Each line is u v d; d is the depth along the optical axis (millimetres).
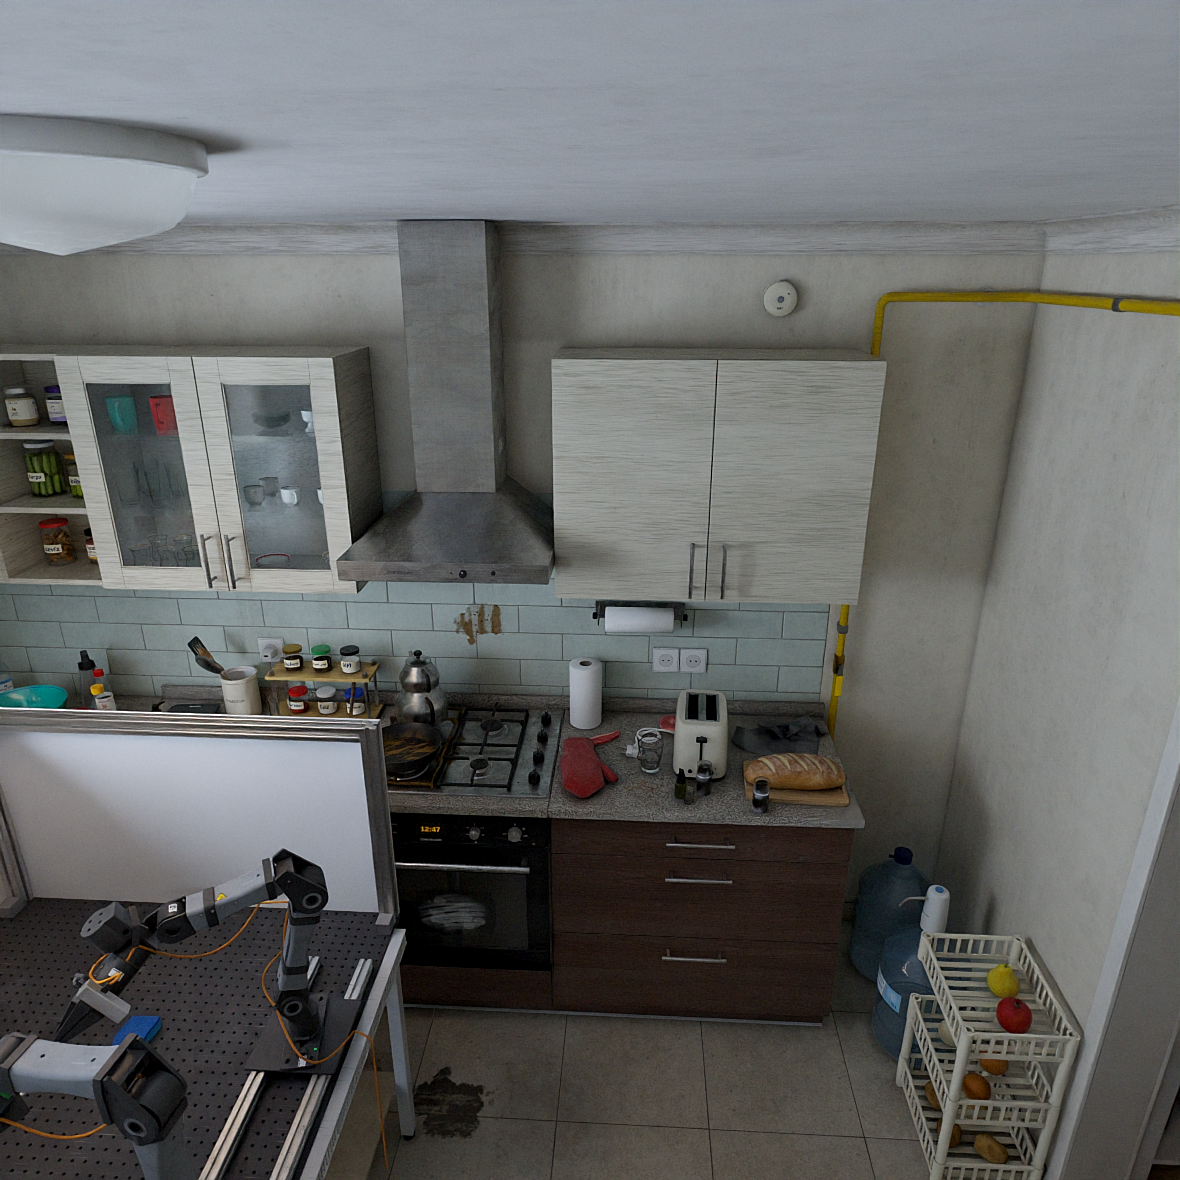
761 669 2964
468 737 2852
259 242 2539
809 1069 2702
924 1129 2415
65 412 2433
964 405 2606
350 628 2999
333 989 2003
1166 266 1881
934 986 2356
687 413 2335
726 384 2301
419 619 2969
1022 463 2562
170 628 3037
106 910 1586
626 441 2372
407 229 2290
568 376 2317
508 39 463
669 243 2476
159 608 3011
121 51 490
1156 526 1897
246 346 2631
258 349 2538
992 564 2762
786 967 2693
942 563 2790
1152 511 1913
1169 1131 2352
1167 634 1850
